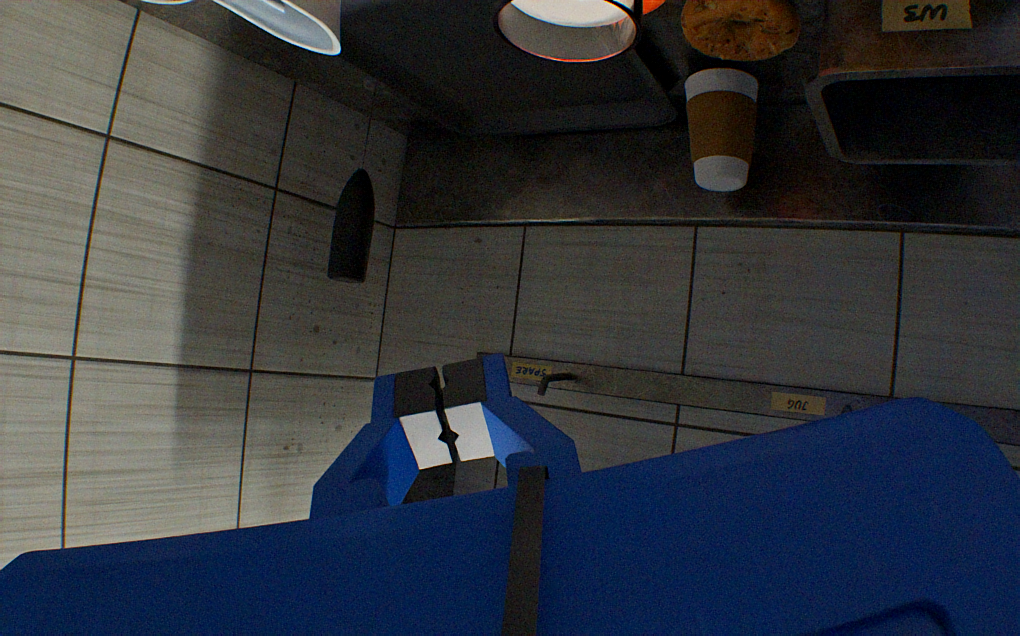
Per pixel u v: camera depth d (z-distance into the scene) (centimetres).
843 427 10.4
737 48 43.9
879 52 30.6
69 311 49.7
